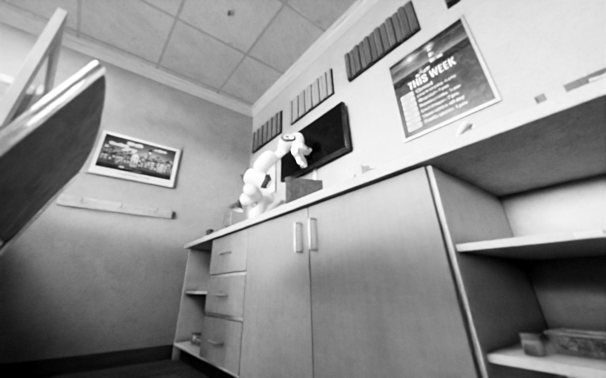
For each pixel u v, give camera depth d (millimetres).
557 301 830
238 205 2178
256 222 1382
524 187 931
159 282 2068
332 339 836
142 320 1922
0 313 1548
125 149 2261
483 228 811
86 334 1726
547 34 1056
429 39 1482
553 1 1070
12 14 2091
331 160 1895
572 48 982
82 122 347
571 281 817
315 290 949
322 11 2113
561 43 1012
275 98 2920
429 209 702
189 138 2668
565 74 978
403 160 774
